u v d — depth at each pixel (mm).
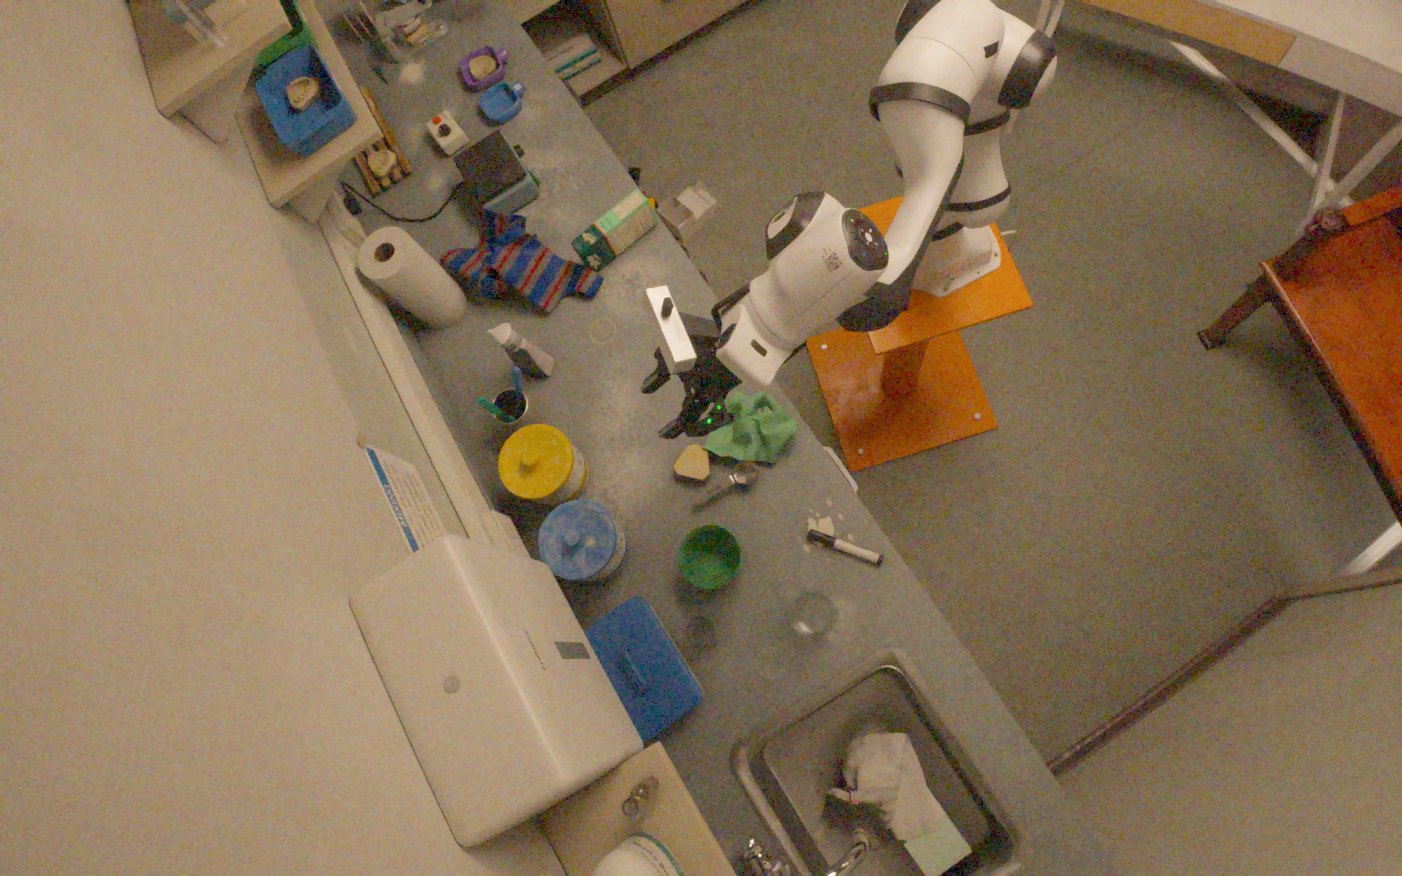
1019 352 2302
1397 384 1671
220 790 476
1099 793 1596
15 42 711
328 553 801
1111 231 2366
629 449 1450
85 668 431
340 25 1919
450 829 699
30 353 531
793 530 1358
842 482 1369
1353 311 1737
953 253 1490
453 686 735
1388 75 1608
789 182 2595
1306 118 2373
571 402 1497
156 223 840
